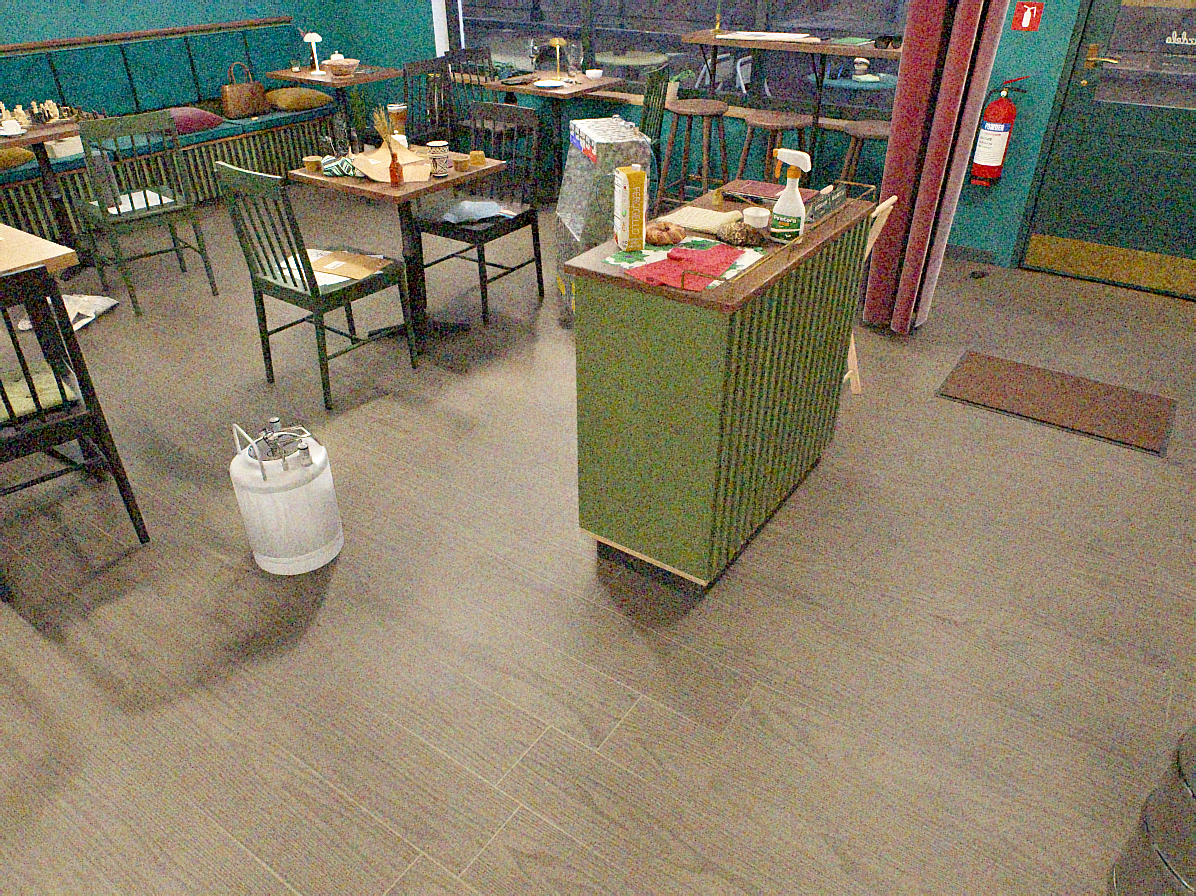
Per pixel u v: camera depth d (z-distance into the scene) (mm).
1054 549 2523
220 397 3328
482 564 2469
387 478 2847
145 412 3228
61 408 2336
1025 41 4034
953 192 3484
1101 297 4179
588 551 2519
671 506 2206
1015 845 1721
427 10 5976
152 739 1947
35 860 1698
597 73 5160
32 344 3742
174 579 2416
